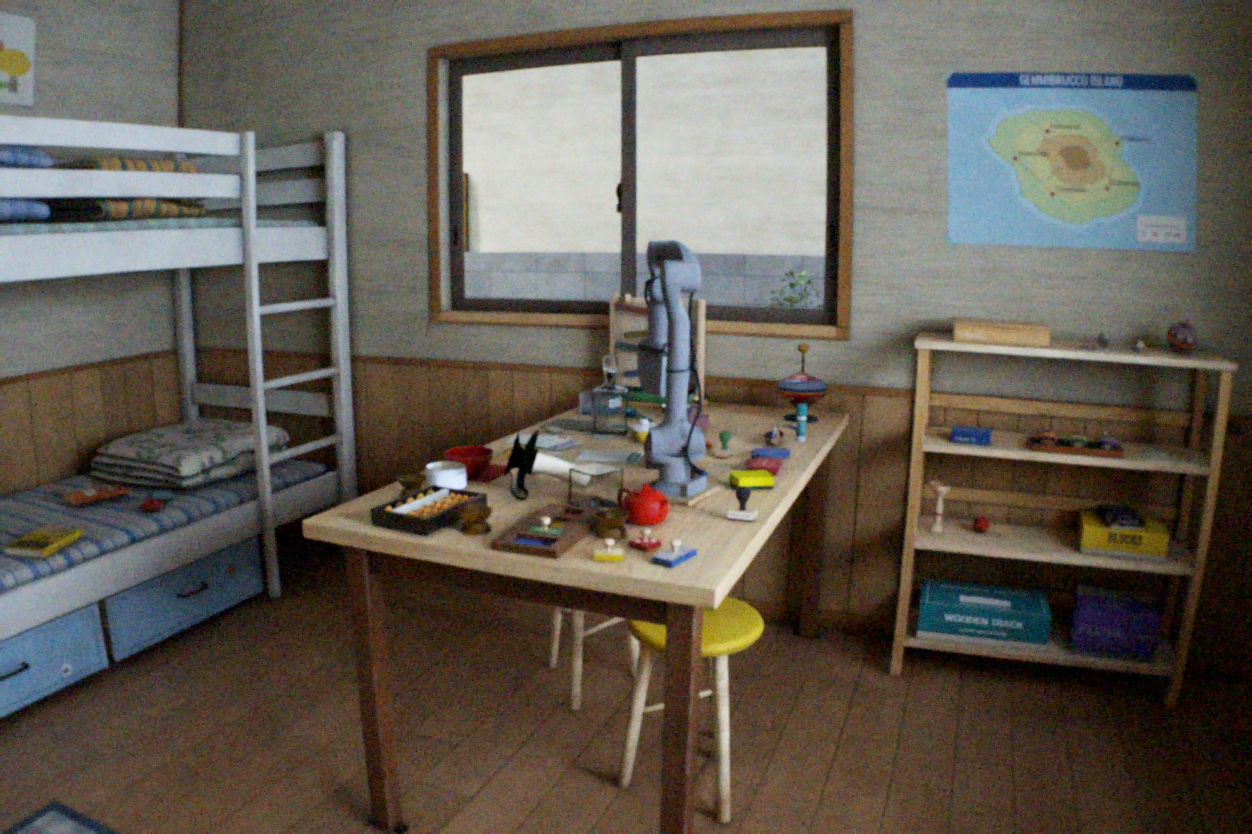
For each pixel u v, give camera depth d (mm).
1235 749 1988
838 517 2832
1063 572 2558
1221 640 2373
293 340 3640
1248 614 2327
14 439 3098
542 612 3084
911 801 1934
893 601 2802
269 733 2244
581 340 3100
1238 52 2089
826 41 2610
